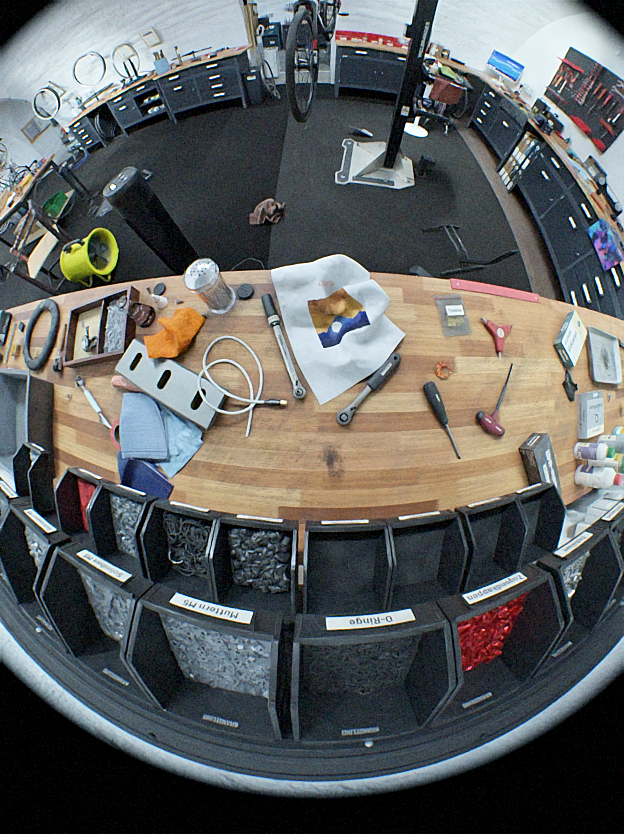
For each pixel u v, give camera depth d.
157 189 1.739
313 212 1.611
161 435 0.474
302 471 0.481
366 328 0.502
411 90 0.957
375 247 1.545
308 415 0.506
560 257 1.292
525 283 1.519
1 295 1.587
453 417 0.503
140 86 1.397
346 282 0.561
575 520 0.412
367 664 0.105
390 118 2.000
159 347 0.503
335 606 0.266
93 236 1.281
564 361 0.519
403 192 1.677
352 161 1.743
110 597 0.110
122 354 0.497
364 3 0.829
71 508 0.287
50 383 0.489
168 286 0.572
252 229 1.579
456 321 0.542
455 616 0.103
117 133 2.172
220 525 0.306
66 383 0.512
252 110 2.048
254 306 0.558
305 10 0.350
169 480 0.469
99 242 1.313
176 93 1.616
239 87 1.758
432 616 0.115
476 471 0.473
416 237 1.572
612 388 0.505
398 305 0.559
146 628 0.088
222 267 1.513
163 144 1.956
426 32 0.490
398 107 1.123
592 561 0.099
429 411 0.507
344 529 0.310
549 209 1.280
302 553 0.438
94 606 0.101
